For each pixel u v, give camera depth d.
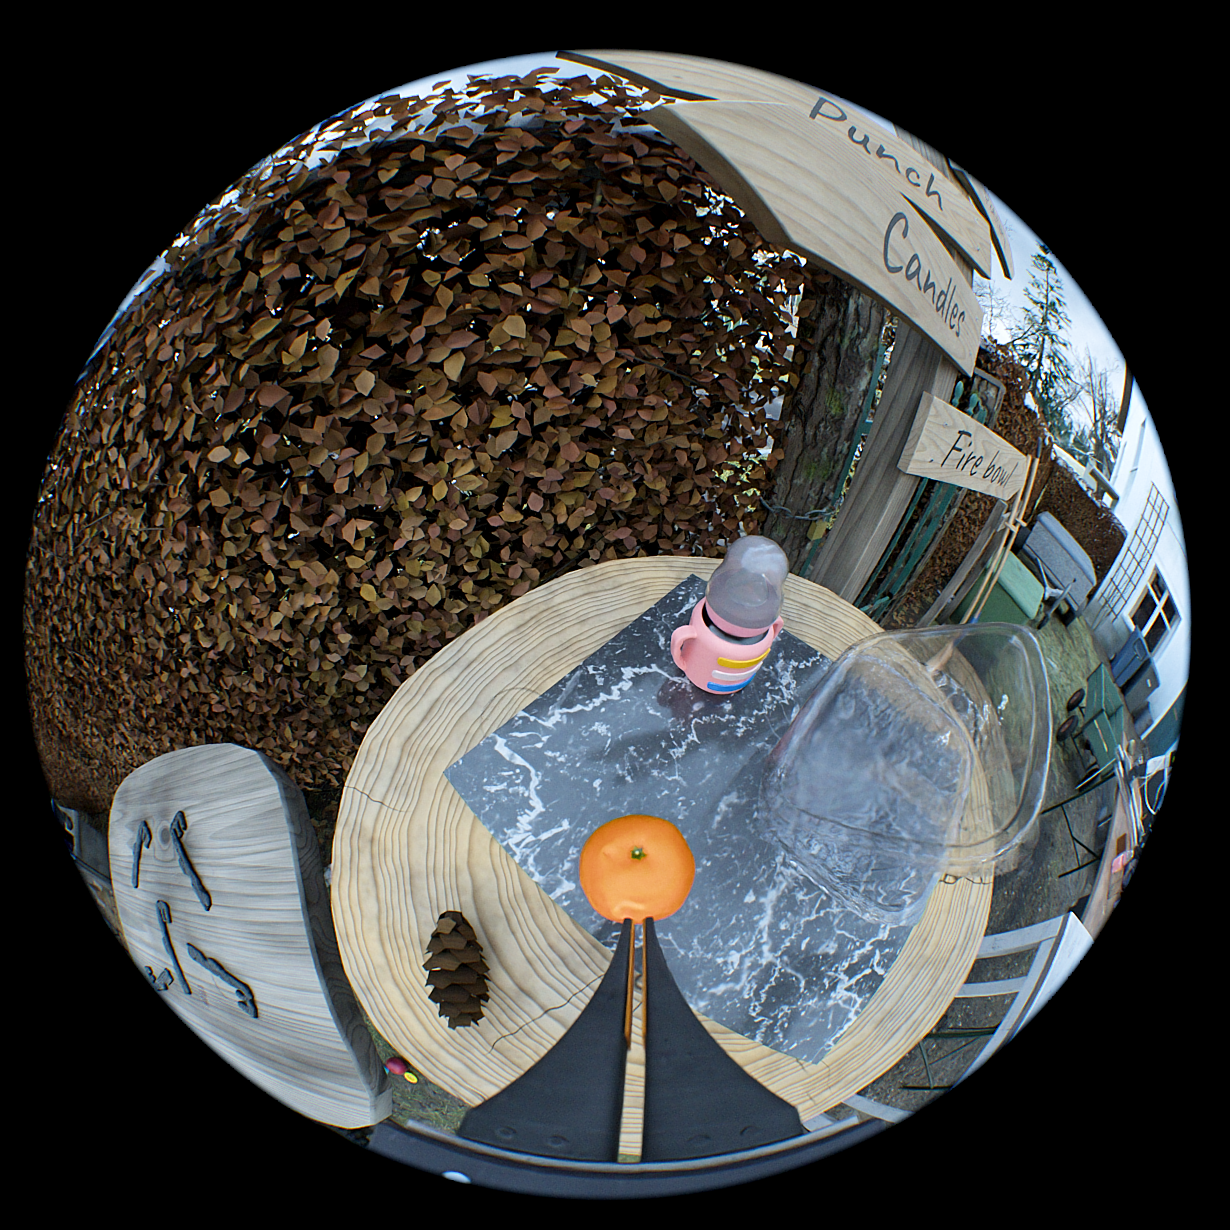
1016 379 0.566
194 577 0.346
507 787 0.236
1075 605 1.371
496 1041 0.109
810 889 0.178
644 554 0.749
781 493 0.701
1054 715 1.142
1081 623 1.805
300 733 0.658
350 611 0.536
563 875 0.196
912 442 0.312
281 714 0.655
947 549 1.529
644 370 0.456
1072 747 0.916
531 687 0.296
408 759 0.247
